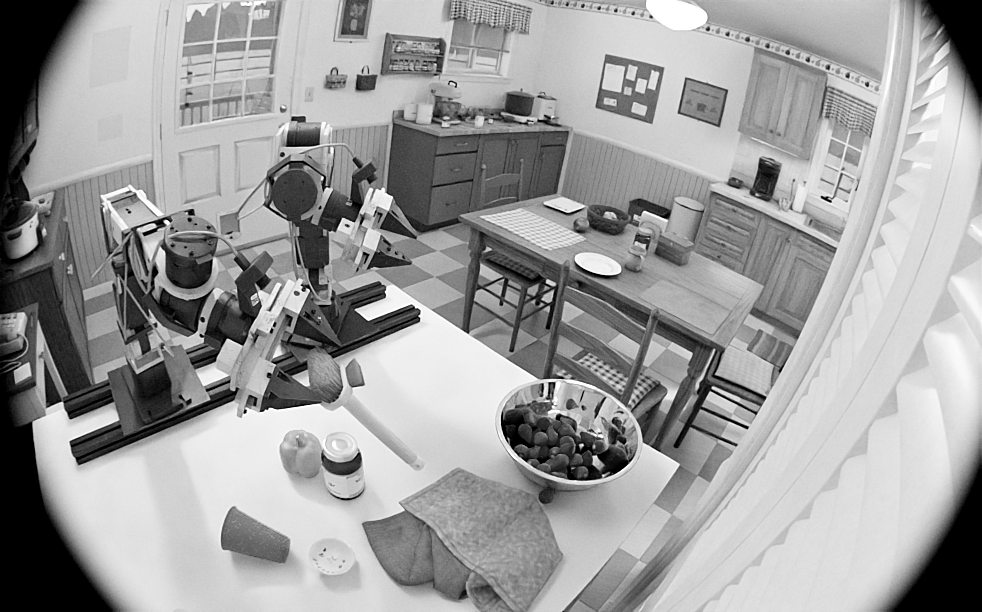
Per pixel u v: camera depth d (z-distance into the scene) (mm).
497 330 2846
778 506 281
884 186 412
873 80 2633
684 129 4032
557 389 973
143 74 1988
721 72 3601
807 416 406
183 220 391
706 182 4049
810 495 217
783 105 3069
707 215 3561
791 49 3073
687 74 3826
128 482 591
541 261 2161
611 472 839
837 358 400
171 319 415
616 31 4131
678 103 3986
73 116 1683
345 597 560
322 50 2971
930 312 150
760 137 3297
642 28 3945
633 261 2052
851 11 1458
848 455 193
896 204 335
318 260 961
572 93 4694
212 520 605
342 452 690
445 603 589
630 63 4153
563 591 634
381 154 3881
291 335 1031
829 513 184
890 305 237
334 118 3354
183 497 621
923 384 145
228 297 451
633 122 4356
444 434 927
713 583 305
